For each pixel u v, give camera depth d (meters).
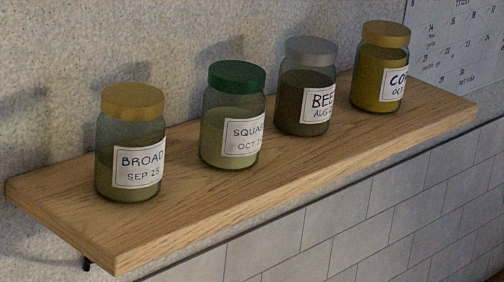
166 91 1.038
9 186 0.912
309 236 1.346
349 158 1.040
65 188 0.911
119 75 0.978
